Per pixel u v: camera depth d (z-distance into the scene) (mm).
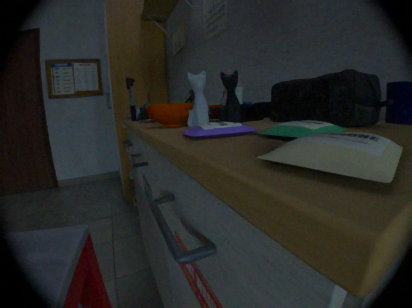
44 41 2160
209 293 226
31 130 2260
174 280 430
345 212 63
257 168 118
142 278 1041
